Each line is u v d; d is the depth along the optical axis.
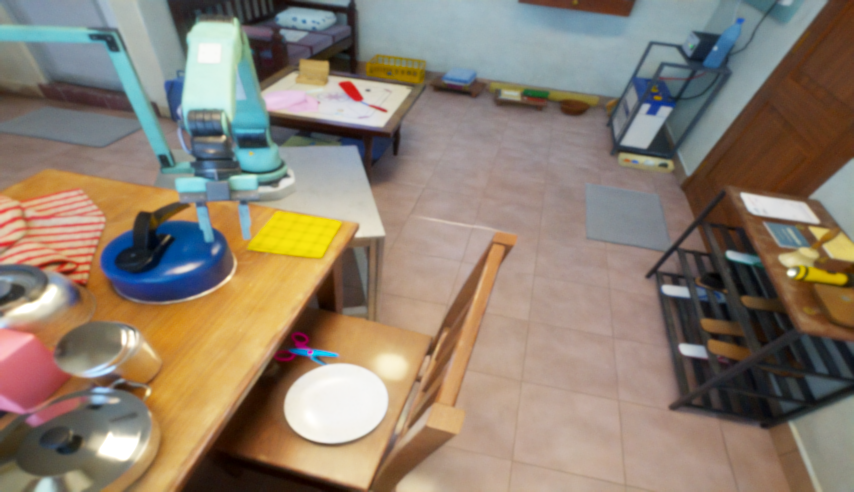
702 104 2.726
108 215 0.937
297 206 1.257
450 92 3.608
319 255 0.887
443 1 3.301
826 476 1.187
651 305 1.833
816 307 1.075
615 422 1.399
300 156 1.484
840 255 1.255
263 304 0.780
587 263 2.015
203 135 0.668
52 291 0.675
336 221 0.981
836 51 1.684
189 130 0.660
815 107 1.698
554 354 1.590
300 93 2.093
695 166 2.554
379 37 3.609
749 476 1.298
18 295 0.663
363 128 1.894
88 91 2.766
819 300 1.076
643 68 3.391
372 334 1.085
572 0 2.873
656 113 2.682
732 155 2.199
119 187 1.021
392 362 1.026
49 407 0.539
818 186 1.548
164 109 2.757
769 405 1.447
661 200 2.521
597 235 2.180
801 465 1.263
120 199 0.985
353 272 1.837
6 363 0.534
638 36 3.225
